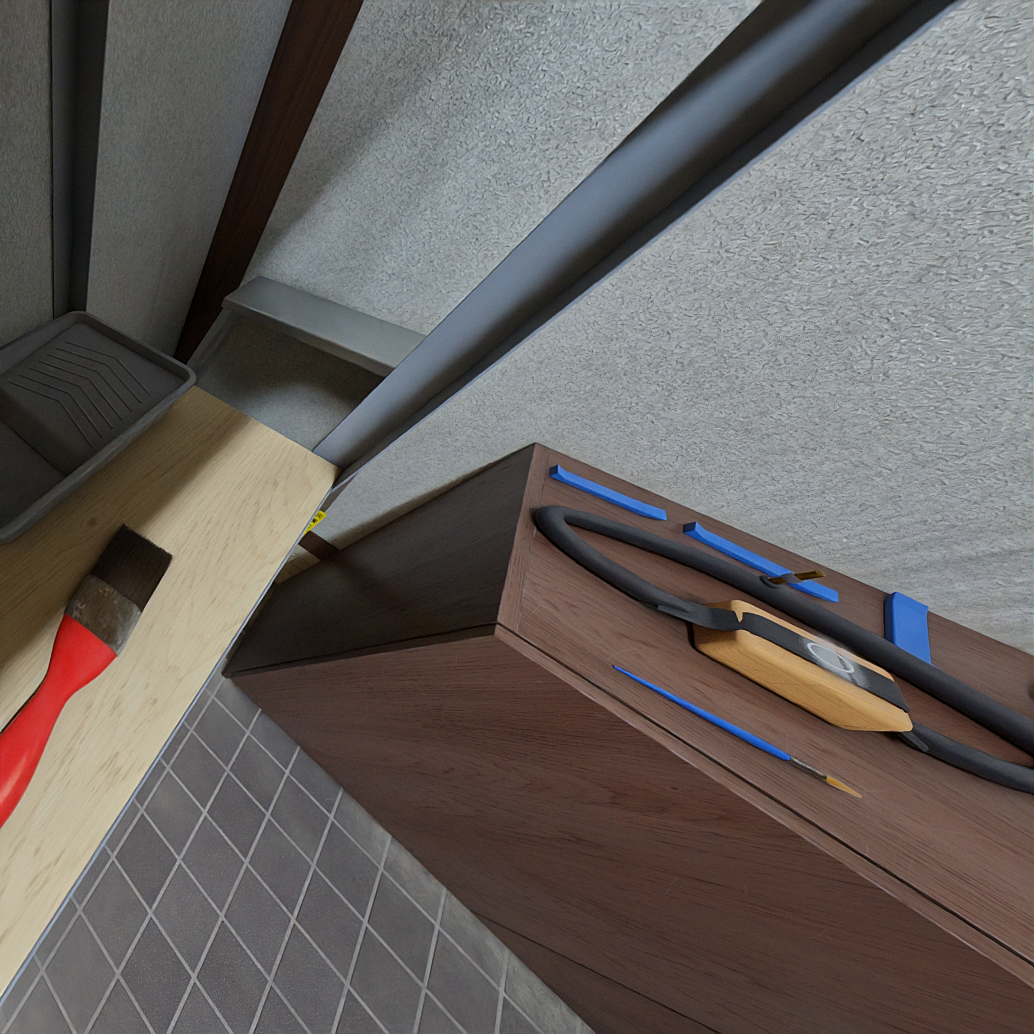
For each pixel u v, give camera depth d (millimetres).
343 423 339
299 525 320
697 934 394
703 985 423
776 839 300
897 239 318
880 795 301
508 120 426
